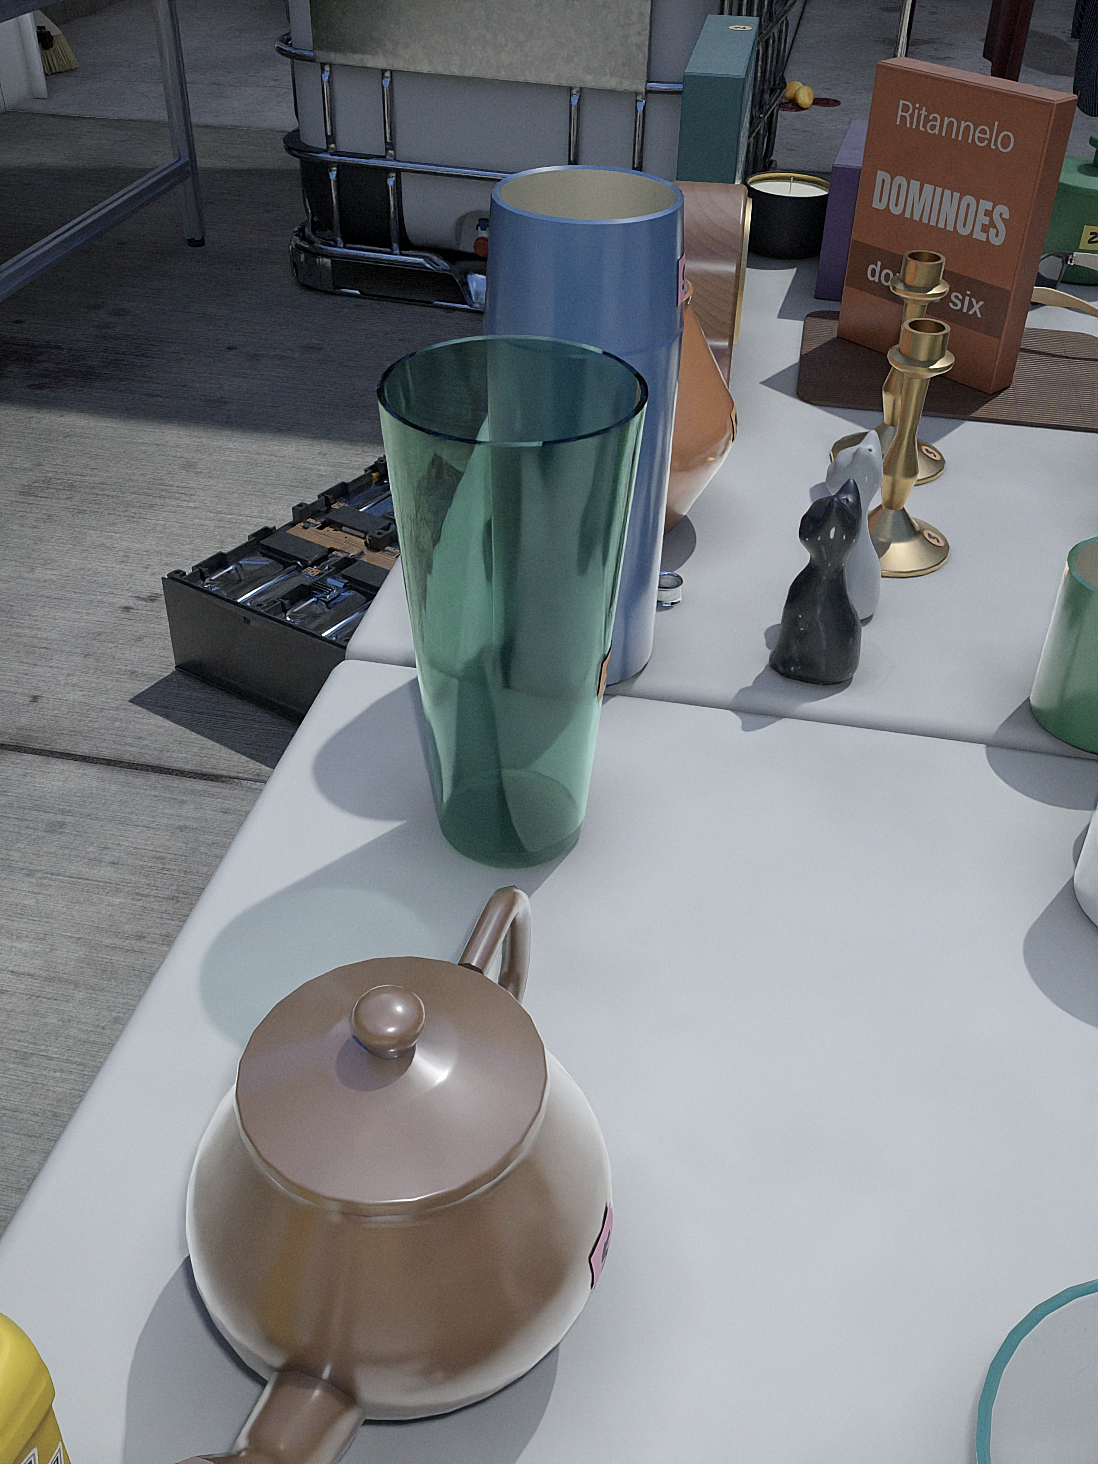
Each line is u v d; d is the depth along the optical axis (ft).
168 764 6.210
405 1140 1.280
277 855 2.182
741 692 2.568
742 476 3.263
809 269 4.434
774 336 3.970
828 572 2.473
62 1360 1.524
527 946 1.771
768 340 3.945
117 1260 1.621
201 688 6.679
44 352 9.914
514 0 9.231
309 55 9.850
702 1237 1.661
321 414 9.182
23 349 9.949
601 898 2.121
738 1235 1.665
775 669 2.611
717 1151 1.759
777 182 4.596
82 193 12.935
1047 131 3.241
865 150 3.631
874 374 3.735
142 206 10.706
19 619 7.129
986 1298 1.606
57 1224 1.657
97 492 8.246
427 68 9.657
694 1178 1.727
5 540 7.770
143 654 6.899
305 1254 1.289
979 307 3.558
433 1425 1.476
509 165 10.002
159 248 11.750
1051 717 2.451
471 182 10.154
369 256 10.612
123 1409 1.482
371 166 10.193
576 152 9.757
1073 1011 1.959
